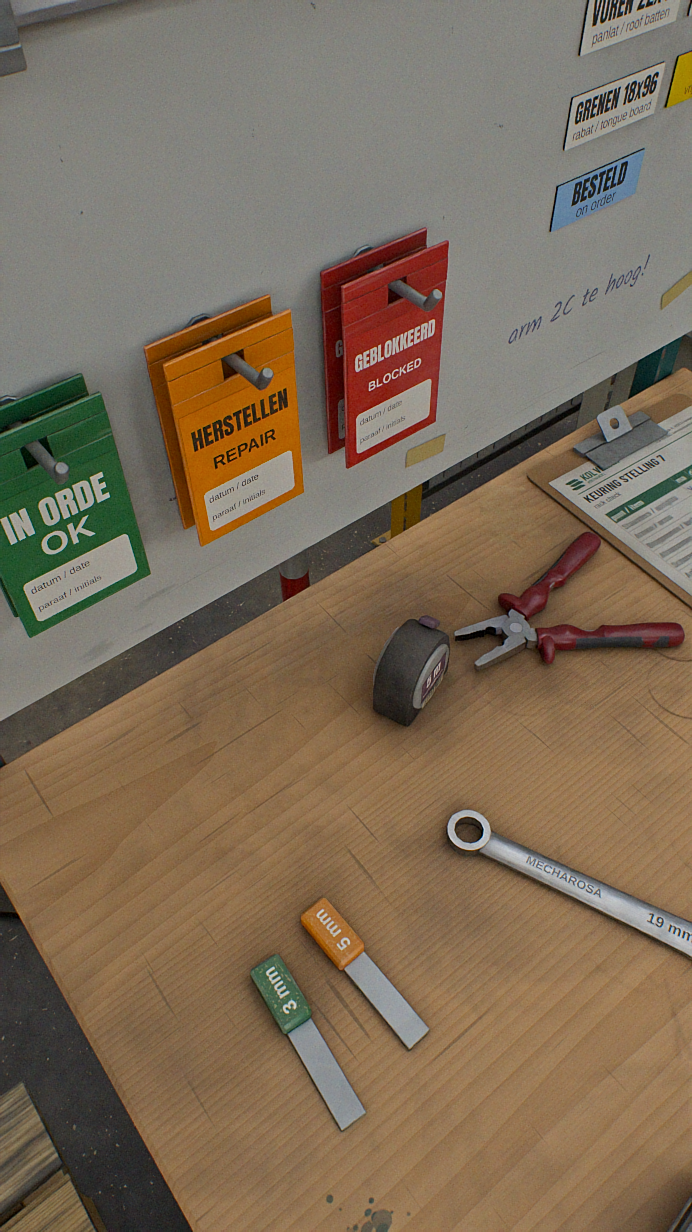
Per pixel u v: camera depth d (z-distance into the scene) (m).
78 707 1.831
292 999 0.581
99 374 0.536
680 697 0.742
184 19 0.444
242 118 0.494
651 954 0.610
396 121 0.560
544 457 0.936
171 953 0.616
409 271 0.593
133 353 0.542
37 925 0.630
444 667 0.733
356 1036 0.580
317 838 0.668
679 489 0.897
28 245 0.463
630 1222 0.515
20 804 0.690
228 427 0.576
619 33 0.631
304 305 0.604
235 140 0.500
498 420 0.840
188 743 0.722
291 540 0.753
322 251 0.586
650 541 0.852
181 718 0.737
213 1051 0.576
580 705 0.739
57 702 1.840
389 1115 0.551
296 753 0.714
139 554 0.595
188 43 0.452
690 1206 0.507
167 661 1.902
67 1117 1.358
